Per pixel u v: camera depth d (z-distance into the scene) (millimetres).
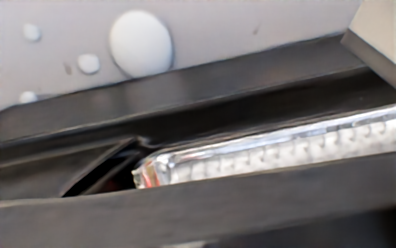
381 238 68
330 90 99
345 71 98
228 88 103
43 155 107
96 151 104
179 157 104
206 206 79
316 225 72
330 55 104
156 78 113
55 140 105
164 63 115
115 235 79
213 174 105
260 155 103
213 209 78
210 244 73
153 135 104
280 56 108
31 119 111
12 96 120
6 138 108
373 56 66
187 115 102
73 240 80
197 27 113
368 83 99
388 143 101
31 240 82
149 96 107
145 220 80
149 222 79
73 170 100
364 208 72
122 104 107
